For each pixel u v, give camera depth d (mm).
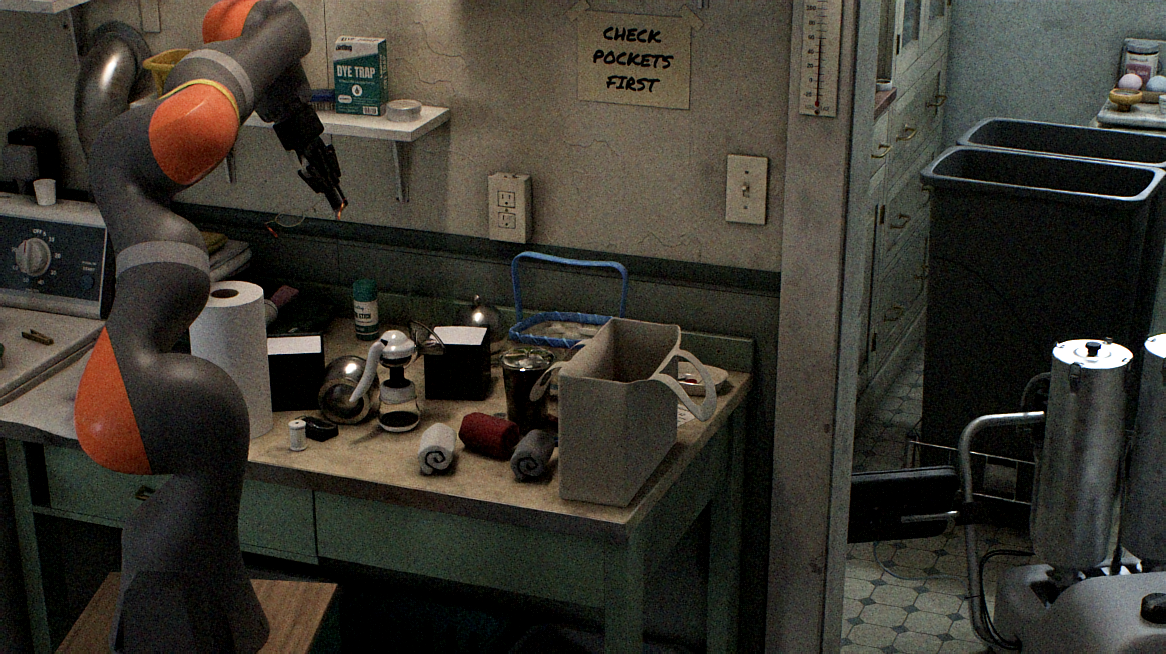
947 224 4768
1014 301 4764
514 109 3602
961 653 4551
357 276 3874
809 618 3772
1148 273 4921
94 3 3852
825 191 3418
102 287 3869
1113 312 4682
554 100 3565
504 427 3294
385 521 3317
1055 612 4130
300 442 3354
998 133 5146
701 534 3811
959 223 4751
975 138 5065
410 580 4123
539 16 3511
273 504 3390
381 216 3798
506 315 3760
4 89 4015
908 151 5675
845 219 3446
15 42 3959
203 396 2906
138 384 2899
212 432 2918
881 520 4332
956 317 4859
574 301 3713
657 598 3909
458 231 3748
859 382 5581
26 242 3881
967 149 4912
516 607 4048
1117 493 5259
